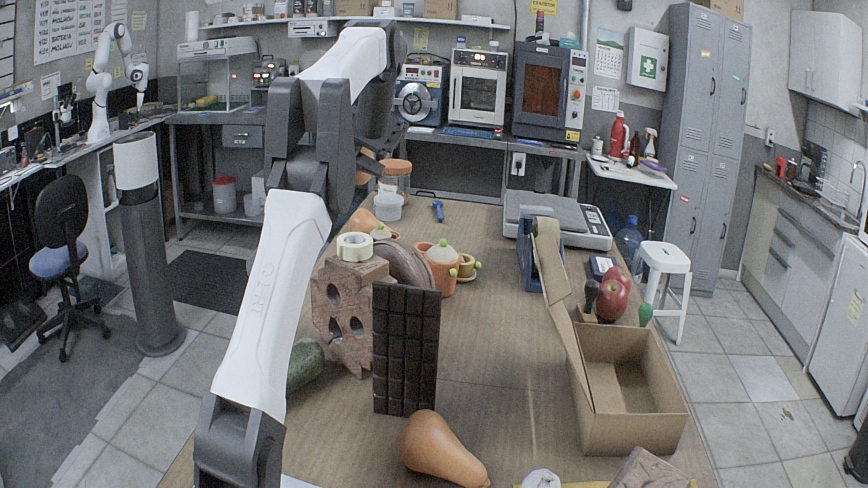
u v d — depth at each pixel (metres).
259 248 0.453
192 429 1.741
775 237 2.740
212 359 2.177
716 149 2.720
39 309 2.126
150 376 1.974
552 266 0.597
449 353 0.784
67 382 1.767
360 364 0.700
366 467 0.556
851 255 1.766
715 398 2.069
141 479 1.436
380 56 0.622
